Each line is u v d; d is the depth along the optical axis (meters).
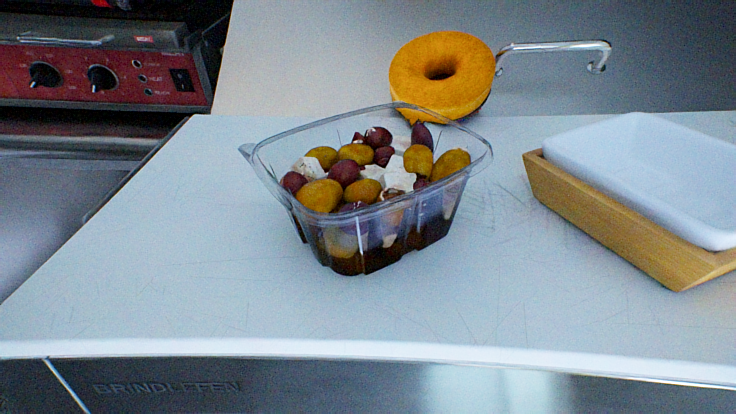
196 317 0.236
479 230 0.289
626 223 0.242
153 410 0.265
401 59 0.412
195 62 0.609
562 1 0.495
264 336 0.225
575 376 0.222
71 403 0.261
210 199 0.326
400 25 0.495
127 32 0.567
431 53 0.419
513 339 0.220
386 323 0.229
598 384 0.224
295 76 0.472
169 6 0.606
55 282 0.262
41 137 0.634
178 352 0.232
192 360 0.233
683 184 0.284
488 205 0.312
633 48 0.463
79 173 0.712
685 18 0.474
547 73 0.457
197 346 0.228
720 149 0.272
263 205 0.318
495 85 0.454
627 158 0.310
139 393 0.254
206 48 0.620
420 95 0.391
